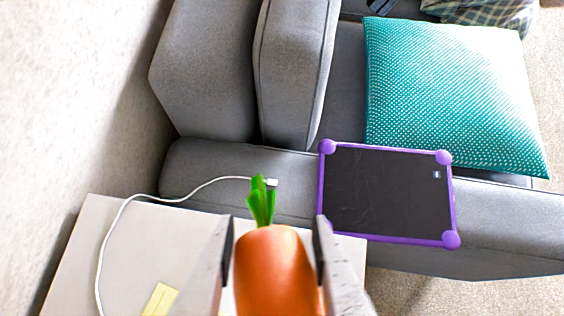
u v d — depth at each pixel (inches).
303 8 21.17
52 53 16.11
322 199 25.51
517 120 30.95
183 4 23.99
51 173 17.28
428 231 24.75
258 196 7.06
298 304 5.89
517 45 35.24
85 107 19.12
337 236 18.46
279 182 26.55
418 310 44.96
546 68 60.56
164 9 26.71
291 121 25.88
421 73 32.47
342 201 25.45
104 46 19.96
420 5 42.69
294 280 6.07
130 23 22.28
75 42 17.52
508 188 27.21
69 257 17.71
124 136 23.77
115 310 16.81
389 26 35.64
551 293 46.14
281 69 20.71
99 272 17.39
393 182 26.12
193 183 26.38
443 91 31.75
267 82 21.87
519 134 30.67
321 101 25.86
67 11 16.63
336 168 26.44
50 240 17.96
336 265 5.65
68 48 17.09
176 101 23.37
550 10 65.91
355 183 26.01
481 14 39.68
